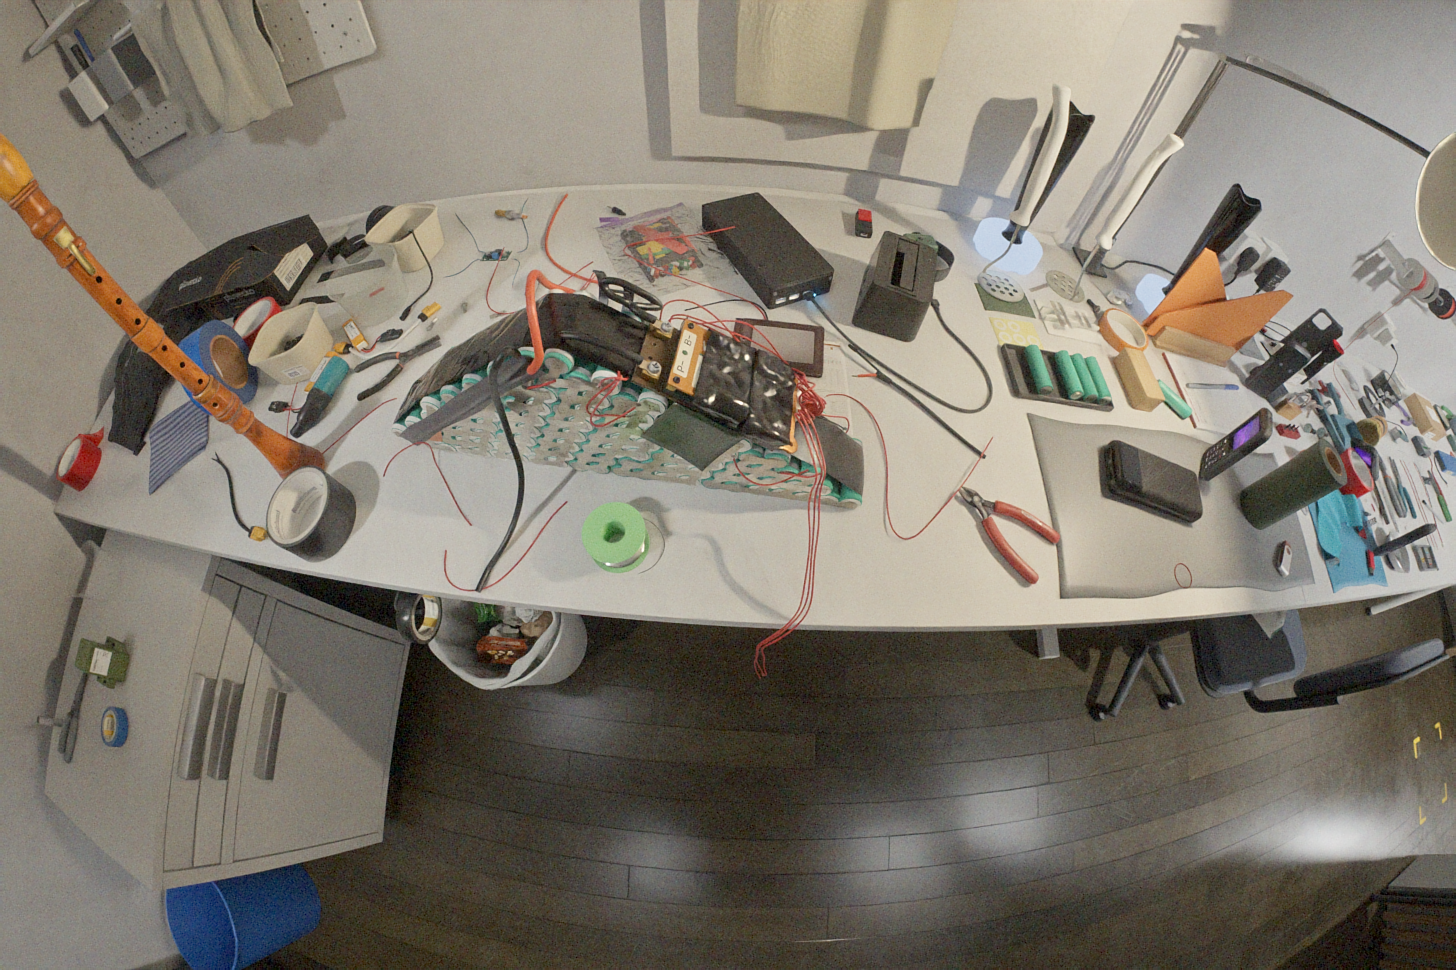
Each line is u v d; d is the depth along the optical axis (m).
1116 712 0.983
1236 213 0.458
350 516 0.444
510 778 0.967
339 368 0.518
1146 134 0.518
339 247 0.656
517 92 0.570
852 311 0.602
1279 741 0.966
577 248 0.646
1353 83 0.272
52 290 0.360
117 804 0.299
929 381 0.556
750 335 0.565
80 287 0.420
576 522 0.463
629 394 0.362
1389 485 0.535
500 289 0.607
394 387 0.531
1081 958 0.762
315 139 0.569
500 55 0.512
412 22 0.438
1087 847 0.898
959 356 0.577
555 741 1.013
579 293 0.353
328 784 0.672
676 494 0.480
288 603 0.635
